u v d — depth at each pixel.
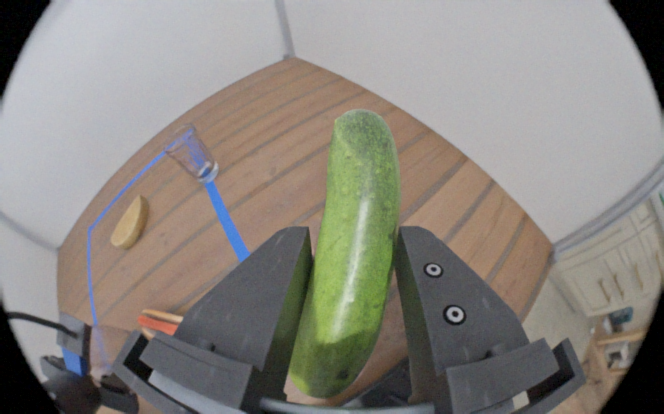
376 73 0.400
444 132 0.355
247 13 0.415
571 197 0.169
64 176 0.284
